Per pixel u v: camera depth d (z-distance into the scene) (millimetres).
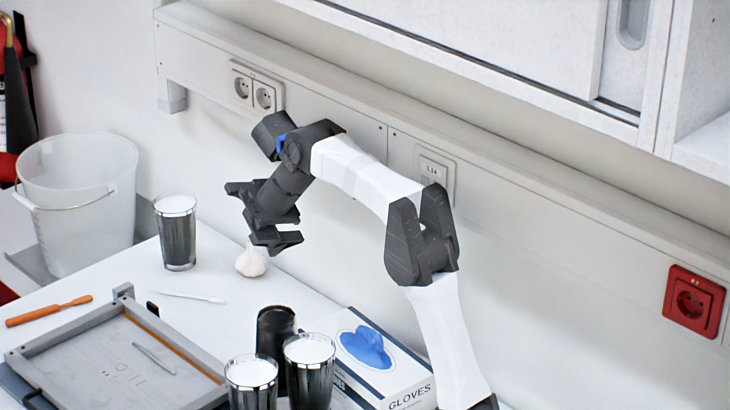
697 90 1151
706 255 1513
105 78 2569
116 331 2097
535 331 1889
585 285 1673
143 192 2624
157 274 2315
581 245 1649
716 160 1128
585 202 1624
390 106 1867
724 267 1490
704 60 1139
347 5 1430
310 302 2242
